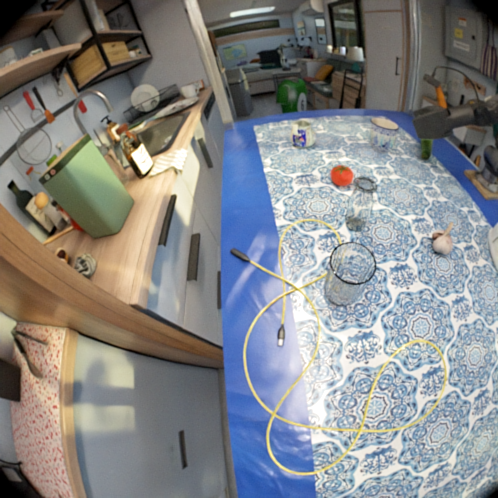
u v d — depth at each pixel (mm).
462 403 161
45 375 219
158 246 392
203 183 755
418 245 345
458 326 239
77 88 520
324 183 487
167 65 957
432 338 248
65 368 231
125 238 364
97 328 257
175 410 548
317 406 245
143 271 310
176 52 884
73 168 242
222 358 628
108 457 218
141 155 446
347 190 461
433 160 482
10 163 293
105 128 821
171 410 527
